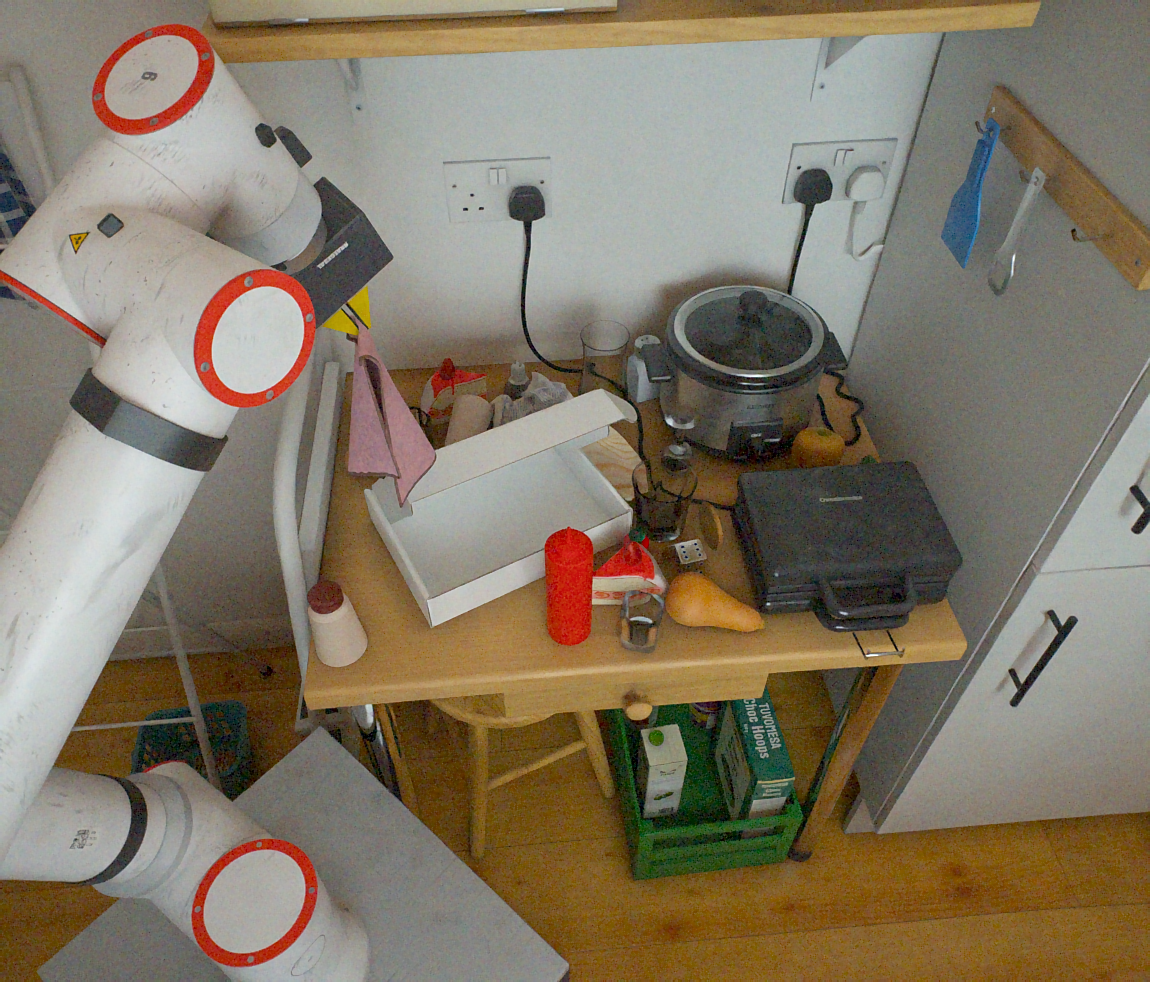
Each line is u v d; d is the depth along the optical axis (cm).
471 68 111.4
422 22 84.2
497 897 104.8
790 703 186.0
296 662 194.5
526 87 113.6
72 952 101.6
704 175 124.2
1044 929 155.6
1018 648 110.5
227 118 53.9
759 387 116.5
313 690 104.1
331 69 110.2
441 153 119.0
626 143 120.0
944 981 150.3
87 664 50.1
